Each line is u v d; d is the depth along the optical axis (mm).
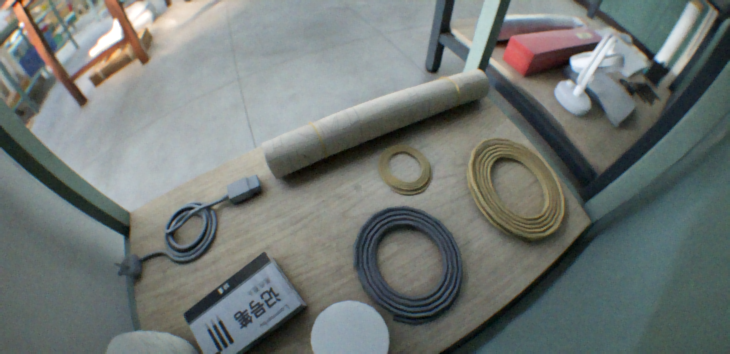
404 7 1136
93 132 716
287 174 391
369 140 428
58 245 203
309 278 314
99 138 696
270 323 252
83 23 2246
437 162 409
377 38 955
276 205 364
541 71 608
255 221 350
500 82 591
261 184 381
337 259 328
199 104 761
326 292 306
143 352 158
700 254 84
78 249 249
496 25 405
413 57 889
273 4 1182
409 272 321
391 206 368
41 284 140
